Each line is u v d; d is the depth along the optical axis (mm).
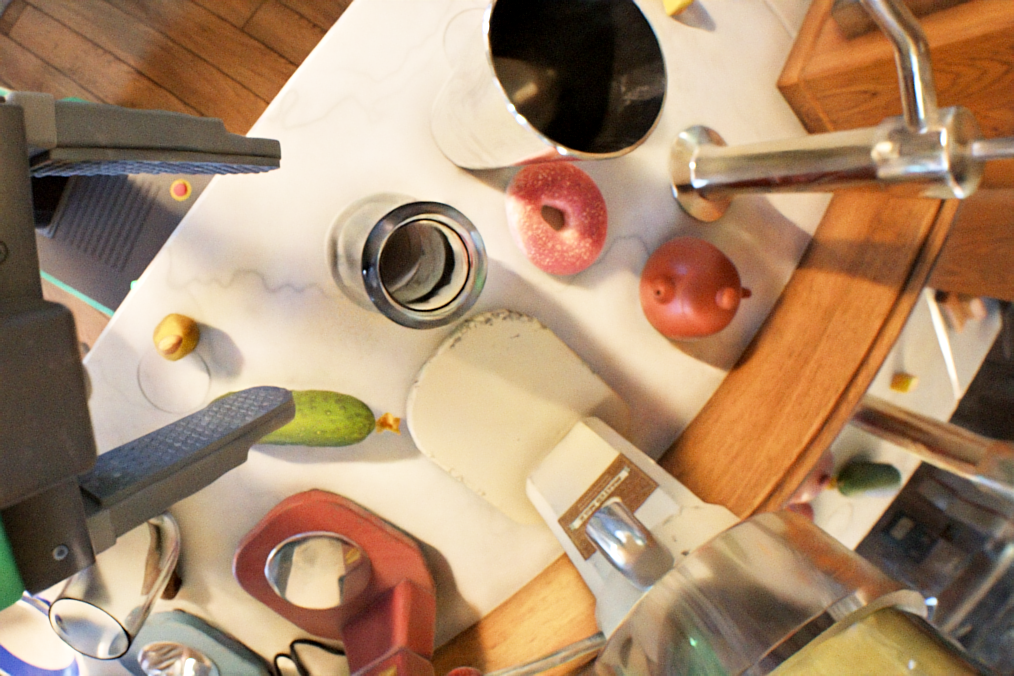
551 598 336
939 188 69
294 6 1141
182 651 448
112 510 121
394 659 305
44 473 72
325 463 401
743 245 276
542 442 336
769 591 79
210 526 439
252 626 456
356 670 331
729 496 231
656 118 152
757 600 80
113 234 1105
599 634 165
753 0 221
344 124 346
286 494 415
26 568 92
